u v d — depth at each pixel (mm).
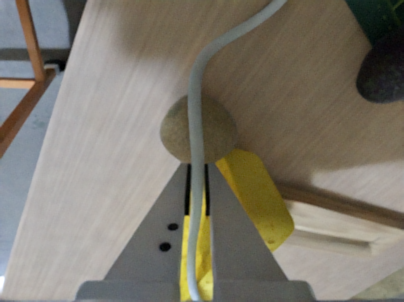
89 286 63
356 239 321
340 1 156
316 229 285
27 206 212
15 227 1464
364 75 146
